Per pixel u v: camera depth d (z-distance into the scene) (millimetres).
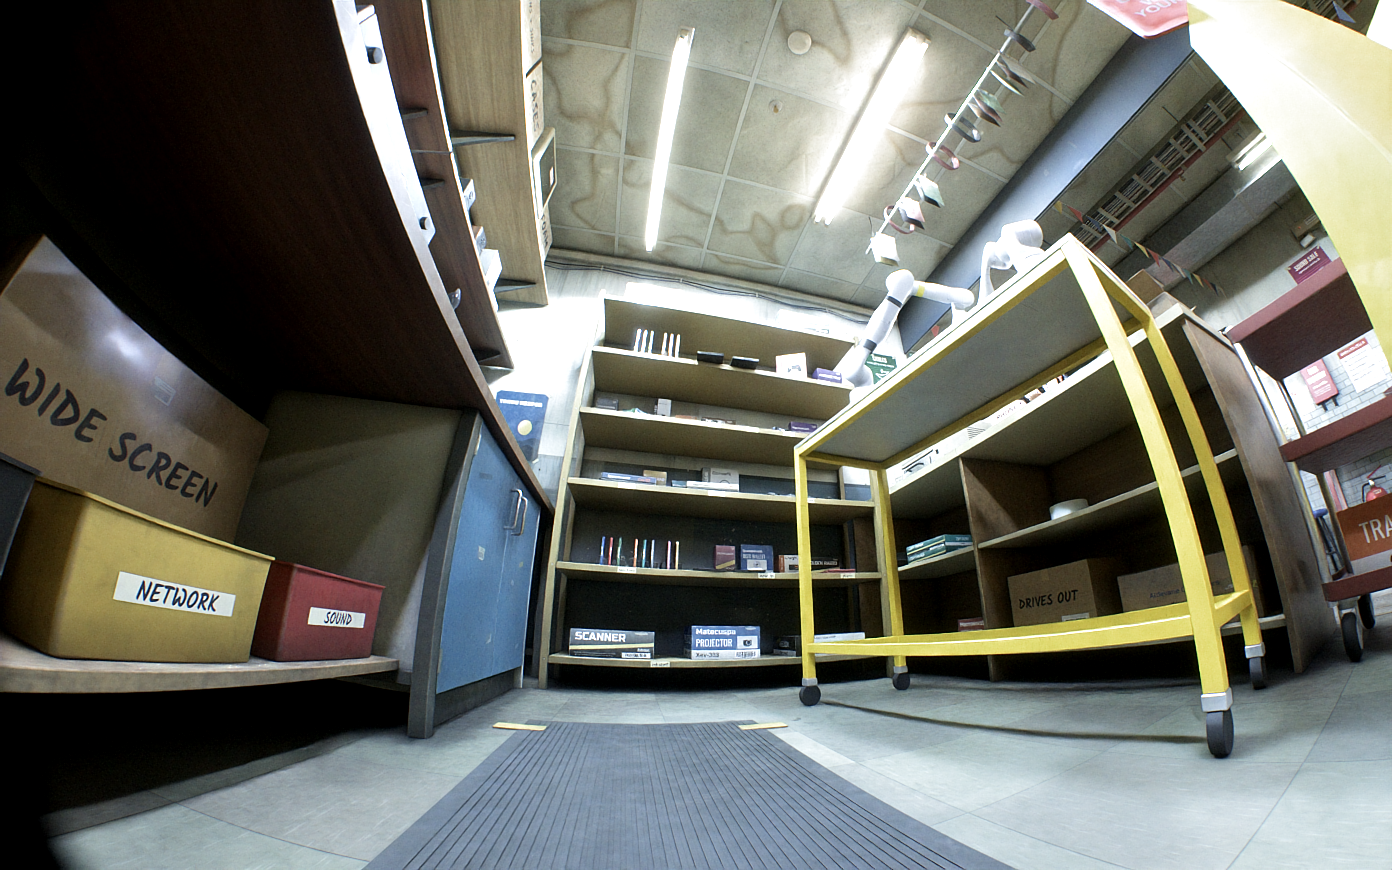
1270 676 575
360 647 557
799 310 3141
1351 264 287
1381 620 559
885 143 2120
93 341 219
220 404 484
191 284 409
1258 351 779
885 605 1985
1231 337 771
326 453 744
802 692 1290
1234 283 2452
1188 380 1173
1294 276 1990
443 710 752
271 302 502
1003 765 568
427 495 807
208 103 210
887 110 1871
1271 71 290
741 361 2220
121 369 272
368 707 704
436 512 801
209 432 462
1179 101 1608
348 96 279
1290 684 490
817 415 2735
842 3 1457
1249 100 366
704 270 2993
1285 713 395
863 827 422
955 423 1473
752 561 2179
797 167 2269
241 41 180
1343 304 580
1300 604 603
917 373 1137
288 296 501
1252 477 701
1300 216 1887
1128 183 2007
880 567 2068
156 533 198
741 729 966
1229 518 672
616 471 2236
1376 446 589
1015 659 1430
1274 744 329
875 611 2364
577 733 837
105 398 248
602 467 2219
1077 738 613
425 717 622
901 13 1483
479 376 815
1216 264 2587
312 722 505
